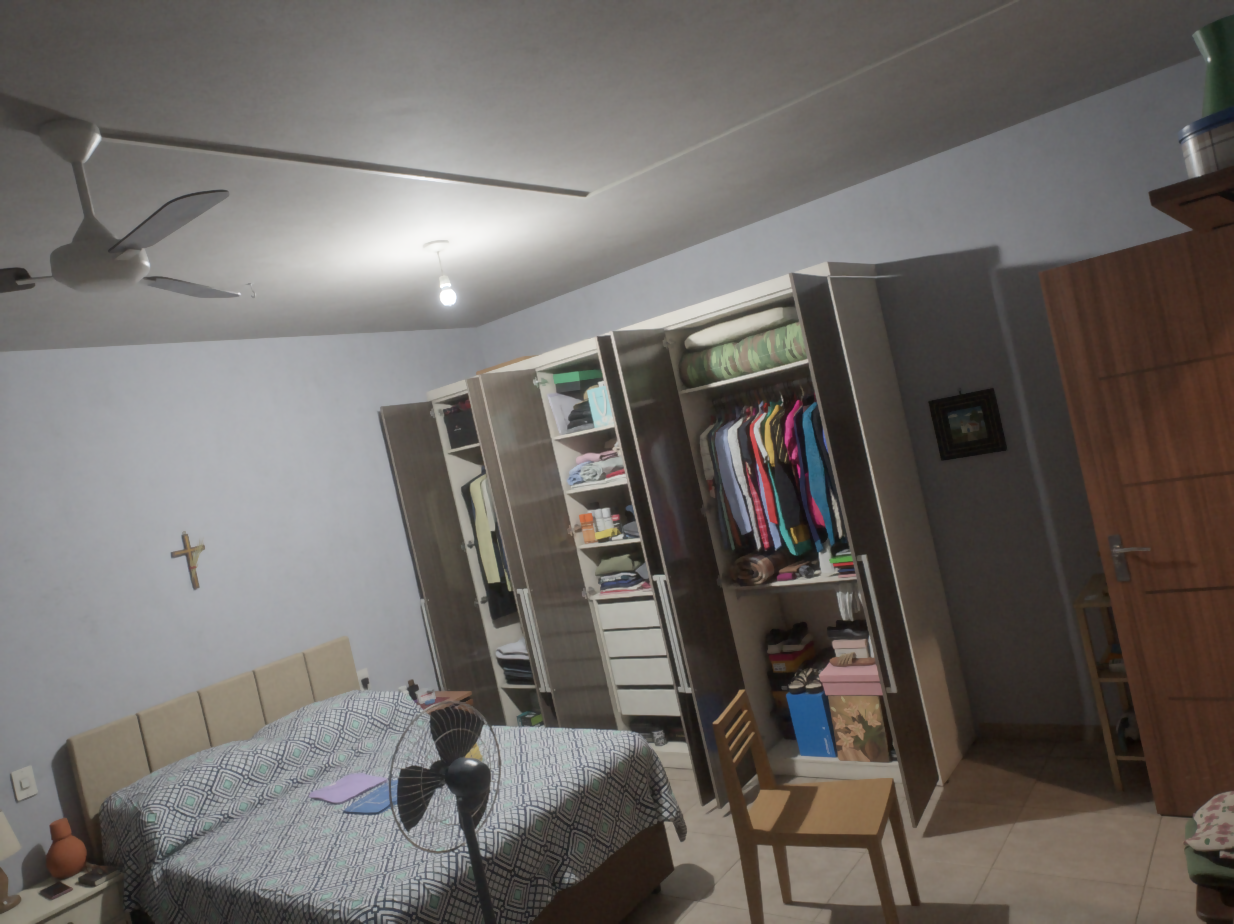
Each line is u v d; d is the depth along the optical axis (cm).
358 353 527.5
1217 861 211.1
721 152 331.1
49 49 167.6
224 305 390.6
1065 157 379.6
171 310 378.5
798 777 439.9
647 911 348.6
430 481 545.0
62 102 187.9
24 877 358.3
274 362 483.6
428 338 571.7
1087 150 374.3
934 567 432.4
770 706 466.9
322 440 498.6
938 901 312.0
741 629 457.7
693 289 499.6
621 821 339.1
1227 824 218.9
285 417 483.2
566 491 507.0
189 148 221.6
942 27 257.7
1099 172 372.8
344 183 273.9
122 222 264.3
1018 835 342.5
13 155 206.6
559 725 470.2
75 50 169.8
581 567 506.9
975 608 430.9
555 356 492.3
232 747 394.7
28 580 376.7
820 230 449.8
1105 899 292.4
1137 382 317.2
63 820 361.3
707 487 455.3
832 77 278.3
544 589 477.9
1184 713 323.7
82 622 389.9
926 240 419.3
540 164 298.0
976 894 311.1
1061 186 382.1
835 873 345.1
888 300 434.3
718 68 250.3
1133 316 315.0
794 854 366.6
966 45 277.0
